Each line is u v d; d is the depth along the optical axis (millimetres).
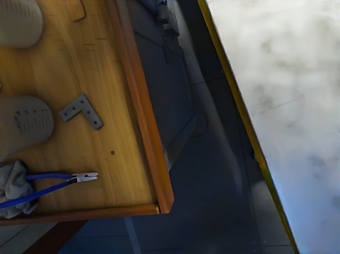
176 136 694
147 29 585
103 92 359
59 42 358
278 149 283
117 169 385
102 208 411
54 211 441
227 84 1194
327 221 289
